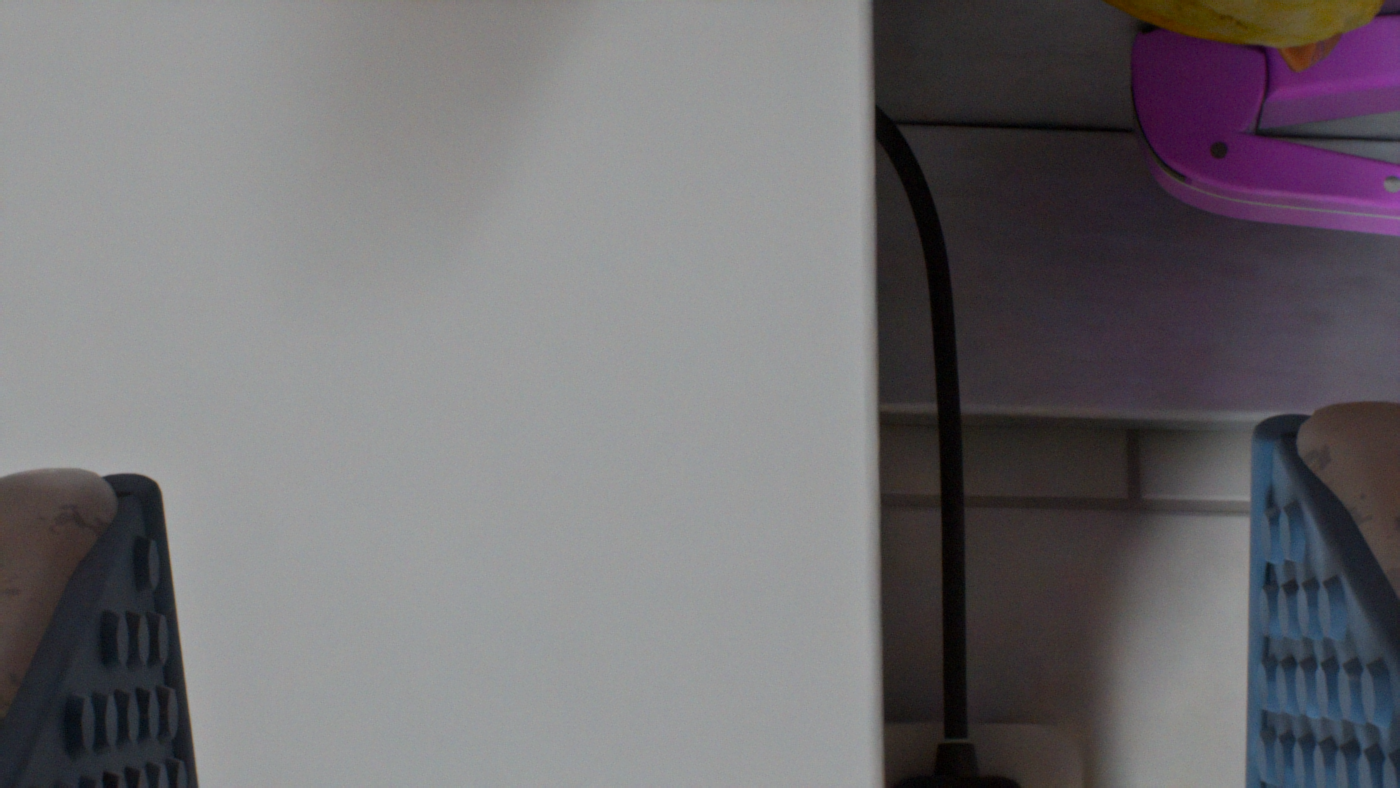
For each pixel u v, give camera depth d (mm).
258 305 216
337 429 215
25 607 142
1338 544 143
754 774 214
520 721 213
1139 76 742
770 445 219
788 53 225
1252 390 822
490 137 221
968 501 826
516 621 214
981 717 814
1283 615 151
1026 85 796
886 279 816
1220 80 739
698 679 215
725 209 222
